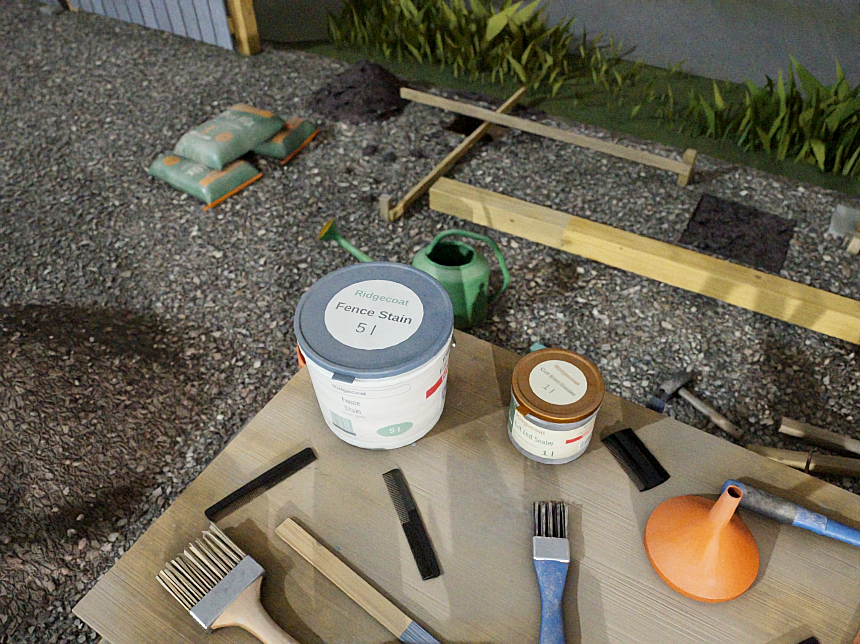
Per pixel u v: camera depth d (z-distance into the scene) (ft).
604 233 7.981
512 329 7.524
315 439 3.367
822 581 2.800
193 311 7.821
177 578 2.782
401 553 2.929
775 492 3.109
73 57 13.113
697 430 3.369
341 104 10.980
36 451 5.660
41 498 5.573
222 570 2.853
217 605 2.694
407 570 2.874
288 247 8.649
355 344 2.944
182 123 11.054
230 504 3.101
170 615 2.744
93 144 10.600
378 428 3.156
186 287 8.123
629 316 7.652
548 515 2.999
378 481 3.190
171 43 13.448
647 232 8.772
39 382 5.939
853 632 2.645
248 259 8.465
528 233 8.370
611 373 7.048
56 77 12.426
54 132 10.938
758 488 3.043
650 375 7.021
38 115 11.361
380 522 3.037
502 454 3.288
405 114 11.107
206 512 3.070
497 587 2.814
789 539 2.940
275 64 12.628
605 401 3.511
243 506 3.103
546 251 8.493
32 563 5.409
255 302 7.906
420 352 2.906
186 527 3.029
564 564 2.831
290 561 2.909
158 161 9.696
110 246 8.714
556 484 3.163
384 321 3.043
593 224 8.110
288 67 12.509
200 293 8.018
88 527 5.712
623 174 9.743
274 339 7.483
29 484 5.557
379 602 2.757
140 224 9.061
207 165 9.505
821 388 6.845
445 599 2.781
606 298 7.884
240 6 12.234
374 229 8.860
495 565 2.884
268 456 3.298
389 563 2.897
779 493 3.105
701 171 9.786
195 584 2.765
